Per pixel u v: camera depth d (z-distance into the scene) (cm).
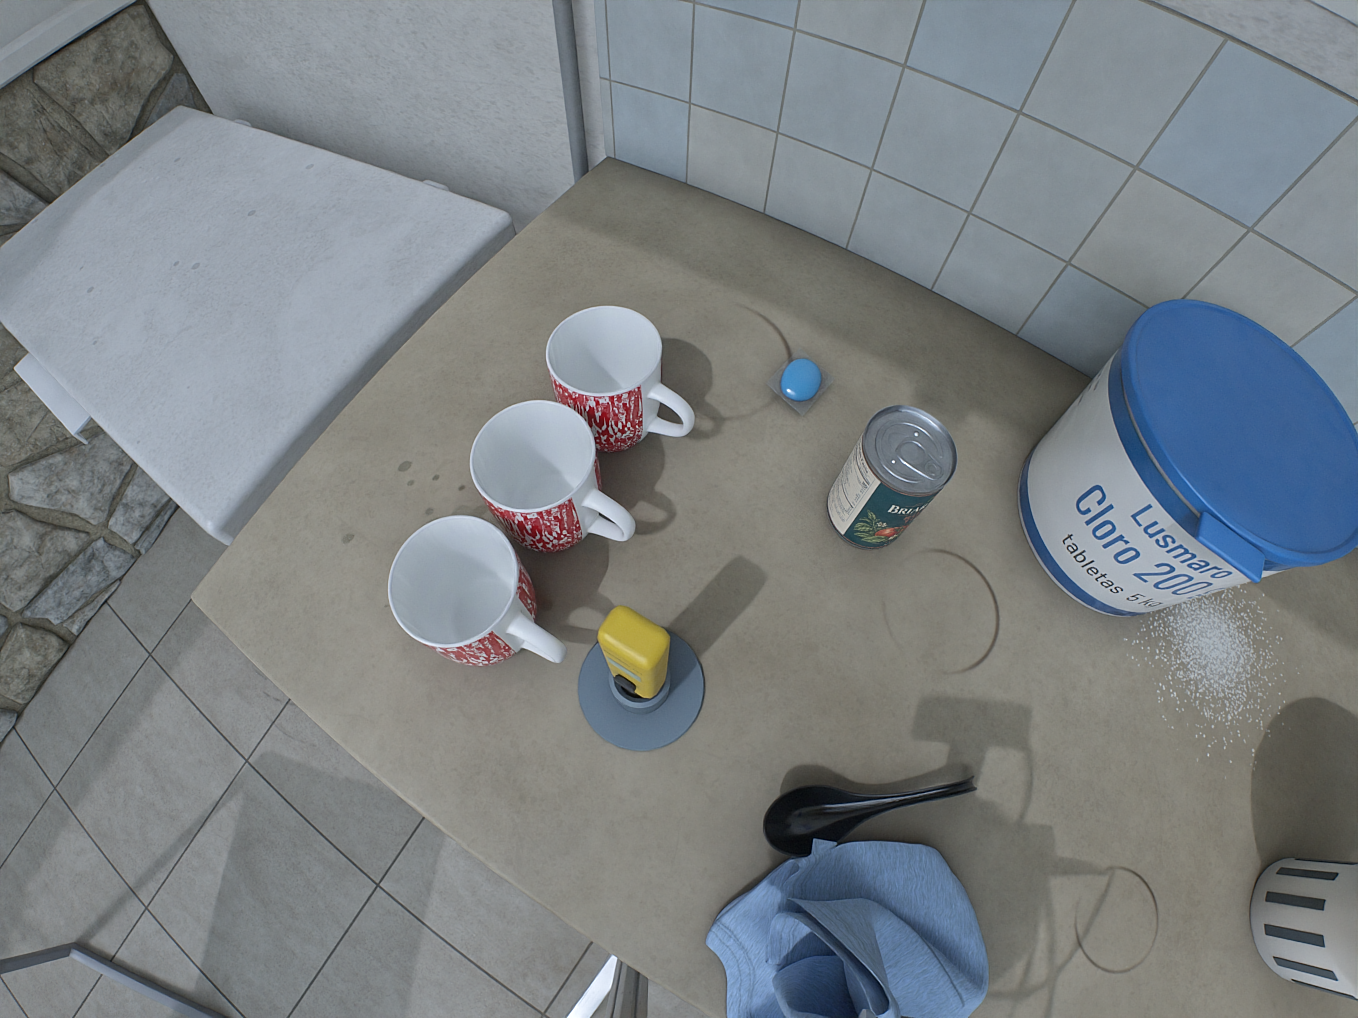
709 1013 33.0
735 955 33.5
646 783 38.8
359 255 65.9
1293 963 28.9
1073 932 33.6
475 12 55.7
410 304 62.6
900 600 43.3
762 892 34.7
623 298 55.0
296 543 45.8
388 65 69.2
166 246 69.6
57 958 98.4
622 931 35.1
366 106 78.9
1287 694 39.1
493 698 41.1
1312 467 28.5
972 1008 30.7
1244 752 37.5
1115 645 41.4
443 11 57.4
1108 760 38.0
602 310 42.9
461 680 41.6
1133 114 32.4
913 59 38.4
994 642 41.8
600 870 36.6
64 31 71.9
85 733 124.1
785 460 48.0
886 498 37.3
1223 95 28.1
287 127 94.6
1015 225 44.6
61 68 75.4
